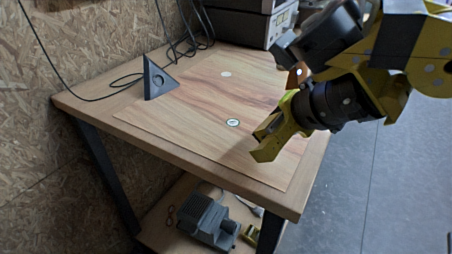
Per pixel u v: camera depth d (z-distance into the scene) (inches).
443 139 65.49
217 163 15.40
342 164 57.93
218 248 35.63
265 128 11.95
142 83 23.55
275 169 14.95
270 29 28.59
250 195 14.06
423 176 55.27
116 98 21.35
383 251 41.99
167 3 30.00
